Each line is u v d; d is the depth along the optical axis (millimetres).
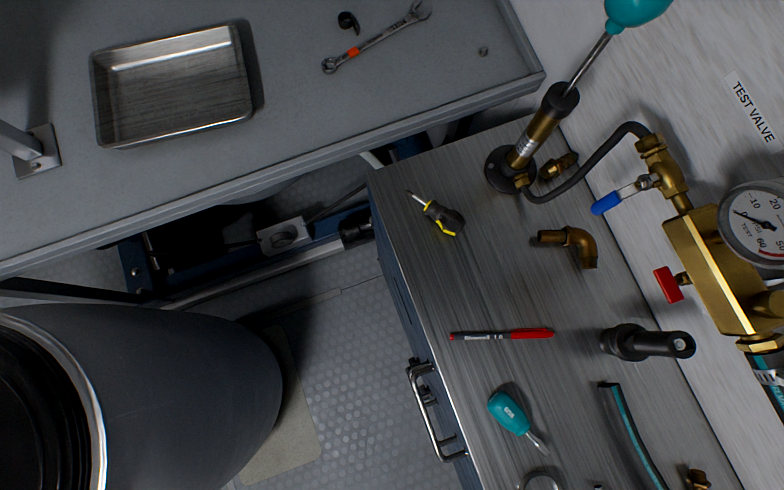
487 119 928
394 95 668
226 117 632
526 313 578
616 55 470
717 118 381
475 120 999
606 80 498
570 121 597
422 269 595
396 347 1432
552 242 578
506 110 822
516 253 595
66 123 679
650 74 434
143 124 669
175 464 648
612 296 578
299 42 694
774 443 453
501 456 542
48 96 690
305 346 1444
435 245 601
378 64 680
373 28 694
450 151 629
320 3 708
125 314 740
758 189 286
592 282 583
